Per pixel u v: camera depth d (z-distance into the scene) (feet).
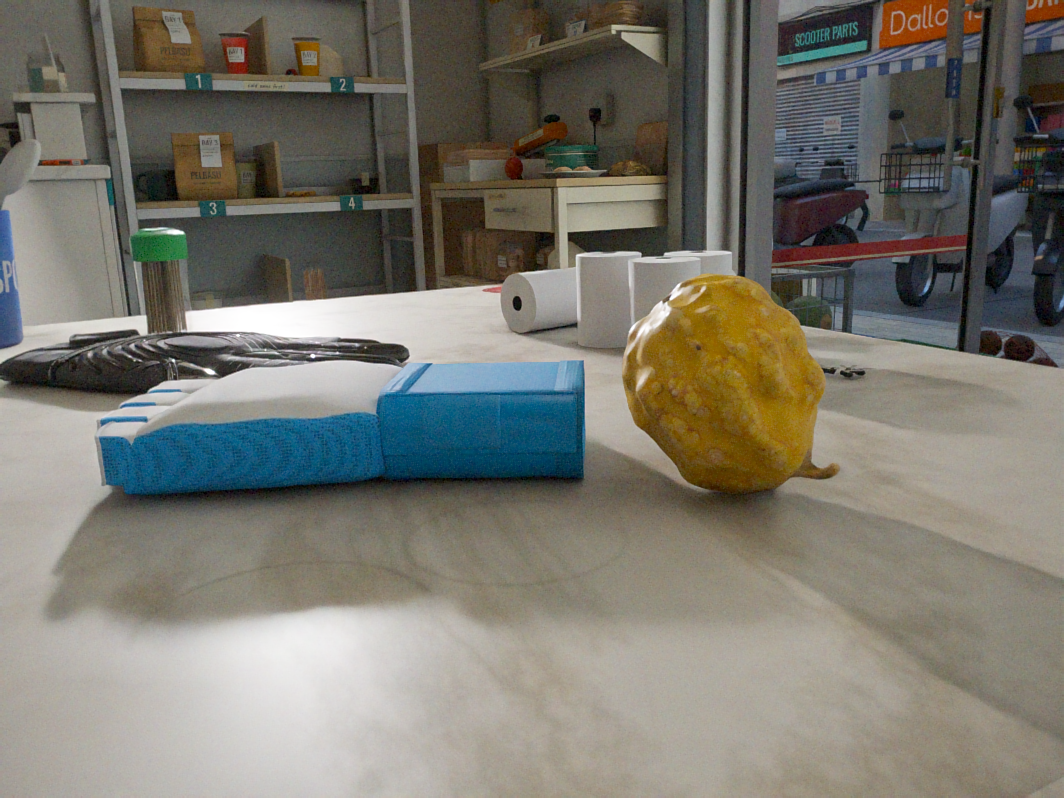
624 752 0.560
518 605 0.759
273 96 10.239
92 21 9.165
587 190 7.745
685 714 0.598
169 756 0.571
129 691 0.647
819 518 0.930
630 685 0.634
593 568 0.827
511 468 1.048
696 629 0.710
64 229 5.711
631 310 1.759
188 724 0.604
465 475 1.063
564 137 9.478
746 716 0.593
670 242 8.160
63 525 0.978
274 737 0.587
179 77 8.667
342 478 1.044
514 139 10.978
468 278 9.825
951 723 0.579
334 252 10.887
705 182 8.006
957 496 0.980
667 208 8.251
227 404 1.044
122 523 0.978
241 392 1.087
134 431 1.023
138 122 9.650
